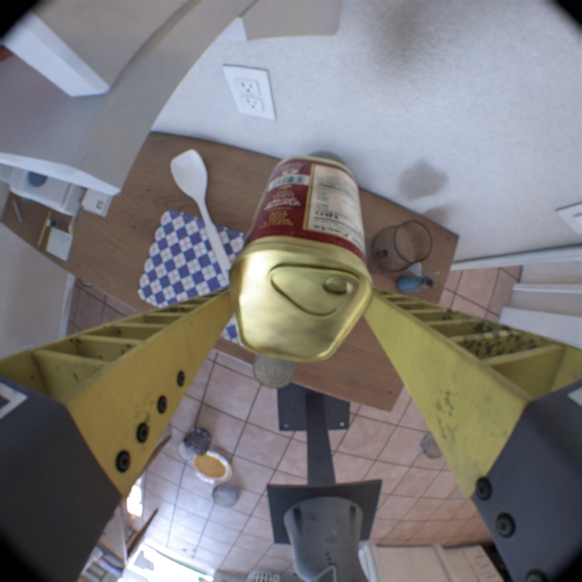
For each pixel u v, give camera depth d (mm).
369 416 1407
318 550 373
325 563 333
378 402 497
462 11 77
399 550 1379
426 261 485
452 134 224
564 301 875
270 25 68
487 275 1357
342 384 498
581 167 129
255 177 489
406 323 61
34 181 406
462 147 236
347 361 496
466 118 188
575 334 714
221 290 108
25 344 1042
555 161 153
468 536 1427
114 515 668
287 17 74
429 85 172
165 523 1499
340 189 107
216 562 1507
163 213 497
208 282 497
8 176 368
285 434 1425
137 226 500
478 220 380
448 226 472
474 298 1365
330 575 300
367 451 1415
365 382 496
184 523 1489
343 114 280
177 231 495
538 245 323
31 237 669
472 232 437
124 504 1509
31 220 667
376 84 204
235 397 1426
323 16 104
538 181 199
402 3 95
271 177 122
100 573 805
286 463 1433
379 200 484
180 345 58
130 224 500
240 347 501
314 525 450
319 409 1199
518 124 150
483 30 83
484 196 304
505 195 269
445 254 483
